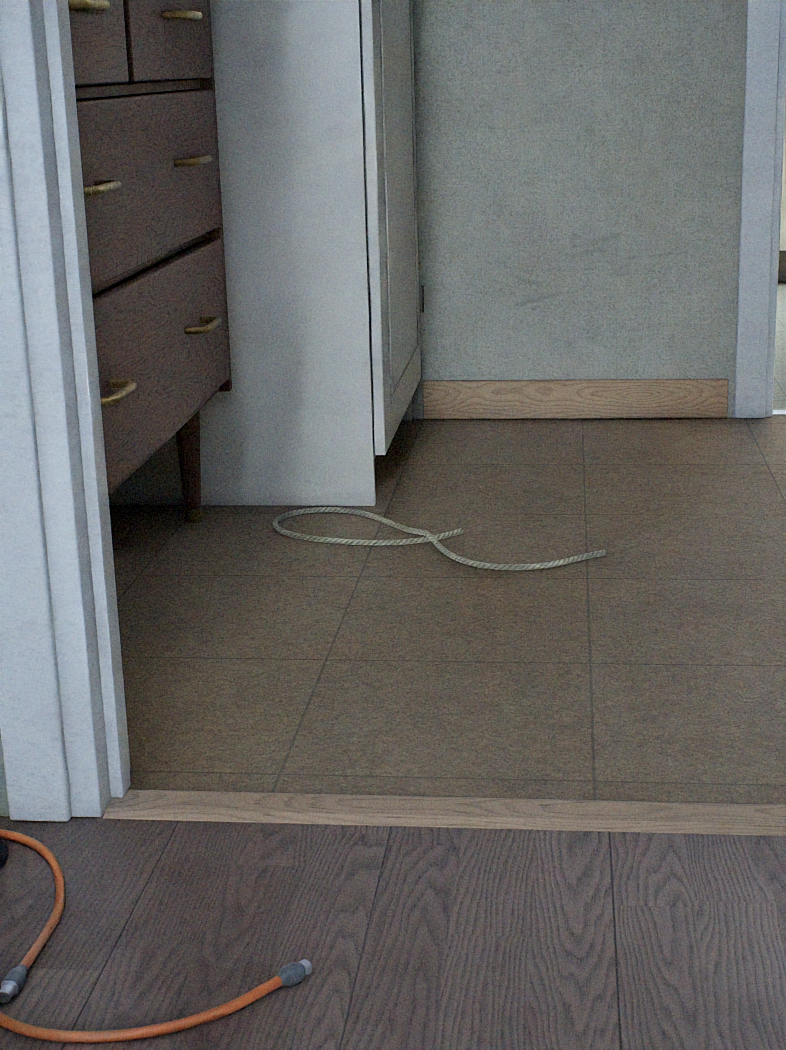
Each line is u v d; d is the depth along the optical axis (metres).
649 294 2.876
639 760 1.518
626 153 2.810
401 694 1.692
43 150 1.265
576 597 1.979
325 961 1.194
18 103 1.255
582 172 2.828
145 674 1.768
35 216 1.279
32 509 1.340
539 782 1.478
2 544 1.352
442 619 1.915
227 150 2.283
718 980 1.155
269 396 2.380
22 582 1.360
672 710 1.631
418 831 1.391
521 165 2.836
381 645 1.835
